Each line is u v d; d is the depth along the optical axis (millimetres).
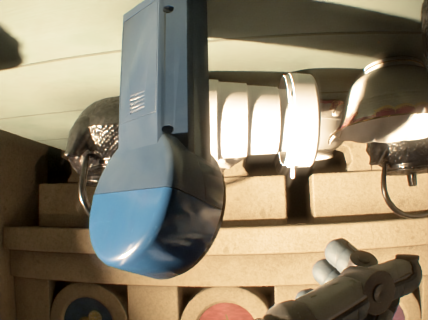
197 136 172
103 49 248
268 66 287
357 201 629
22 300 691
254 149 290
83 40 232
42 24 206
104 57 261
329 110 375
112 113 330
